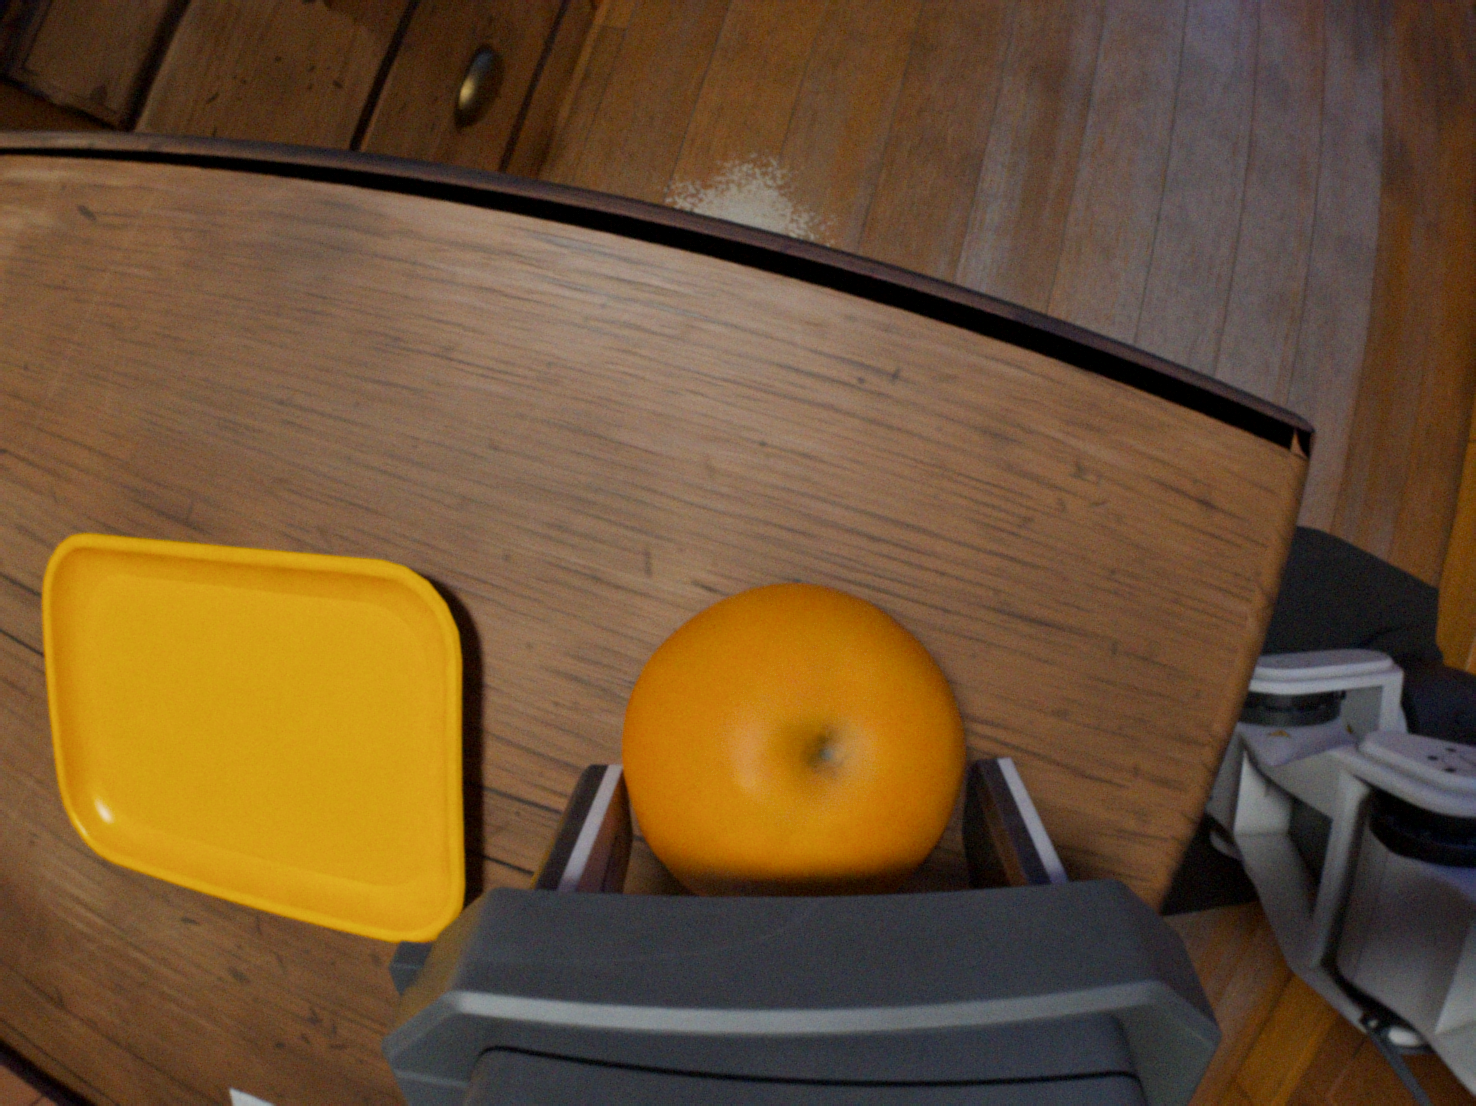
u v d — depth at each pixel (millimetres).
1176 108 993
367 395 220
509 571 221
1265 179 991
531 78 951
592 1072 93
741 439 215
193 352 223
